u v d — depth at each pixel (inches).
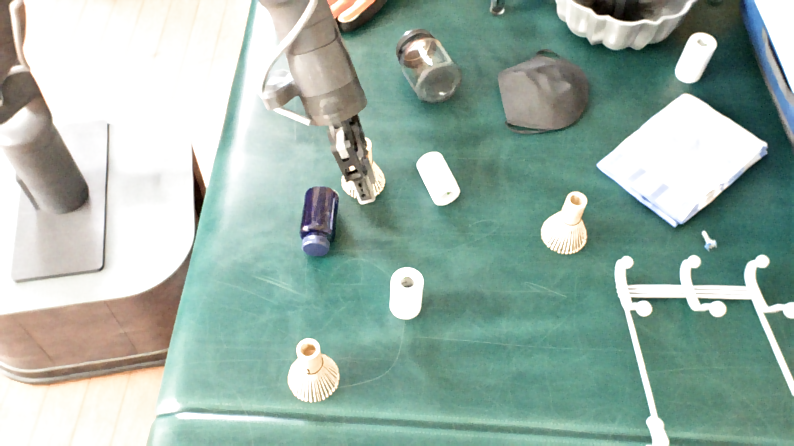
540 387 42.38
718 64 55.86
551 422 41.31
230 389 41.77
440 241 47.32
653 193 48.67
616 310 45.02
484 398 41.97
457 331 44.07
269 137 51.33
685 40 57.08
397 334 43.85
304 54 35.22
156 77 80.77
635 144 50.93
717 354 43.69
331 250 46.69
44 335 56.56
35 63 81.28
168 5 86.56
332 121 36.59
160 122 62.33
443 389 42.19
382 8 58.21
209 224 47.78
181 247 56.10
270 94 35.80
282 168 49.95
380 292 45.27
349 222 47.79
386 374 42.56
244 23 85.43
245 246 46.65
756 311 45.22
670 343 44.03
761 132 52.55
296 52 35.29
